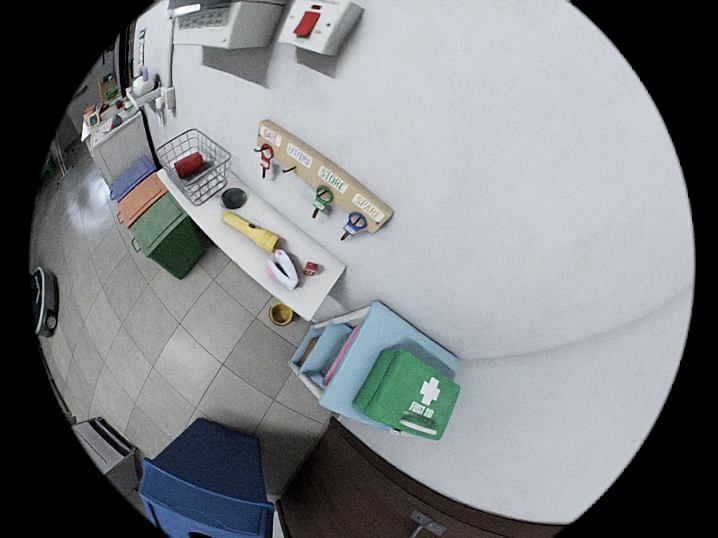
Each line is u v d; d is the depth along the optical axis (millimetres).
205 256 1044
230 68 182
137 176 503
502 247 257
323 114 232
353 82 178
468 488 211
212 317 944
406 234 342
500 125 143
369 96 188
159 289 785
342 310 786
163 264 647
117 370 360
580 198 128
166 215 593
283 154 296
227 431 648
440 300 435
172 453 206
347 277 558
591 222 131
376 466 495
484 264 300
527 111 110
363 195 295
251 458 496
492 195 212
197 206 360
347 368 424
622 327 134
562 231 174
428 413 359
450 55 107
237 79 204
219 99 251
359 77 170
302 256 461
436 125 184
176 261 757
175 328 776
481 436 340
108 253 539
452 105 156
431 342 574
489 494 151
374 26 103
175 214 624
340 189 306
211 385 770
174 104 278
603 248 131
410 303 505
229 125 307
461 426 425
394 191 288
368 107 201
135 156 481
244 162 386
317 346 759
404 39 110
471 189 224
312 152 279
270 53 156
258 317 1100
